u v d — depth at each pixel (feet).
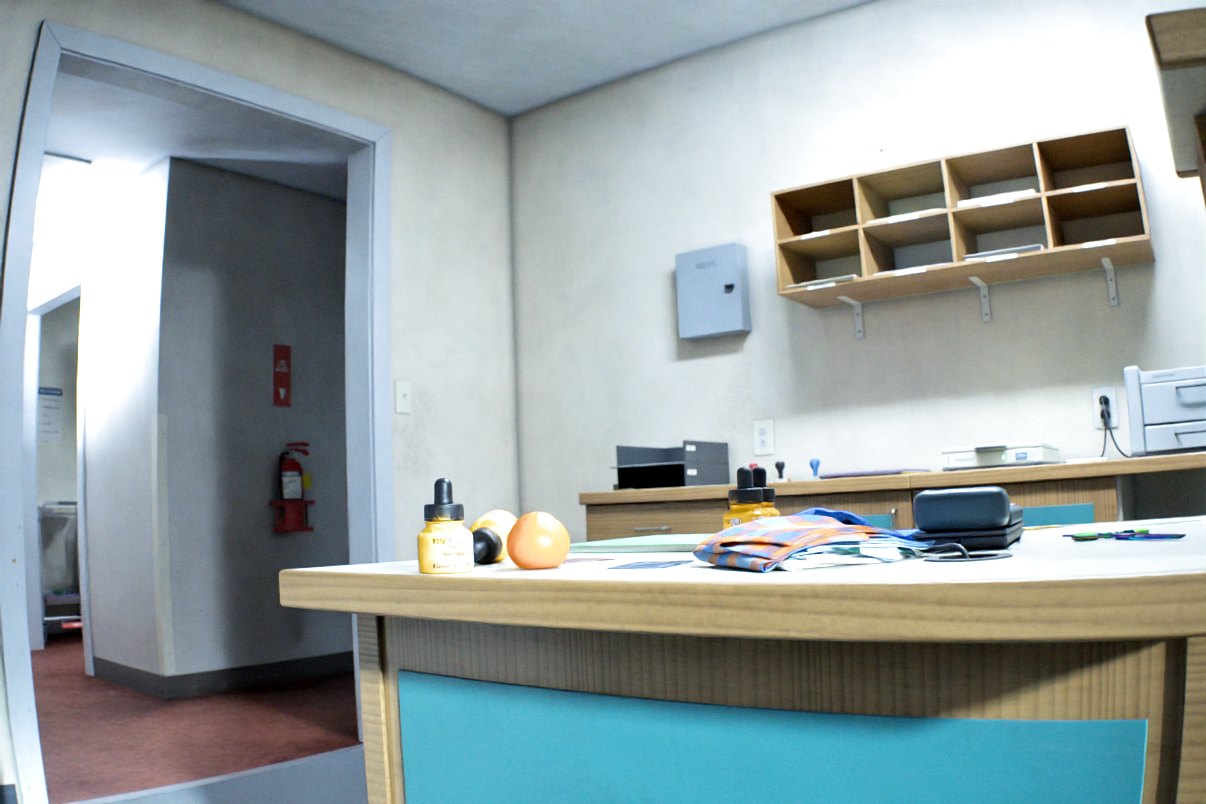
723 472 10.064
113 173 13.275
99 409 13.740
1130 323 7.861
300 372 14.649
